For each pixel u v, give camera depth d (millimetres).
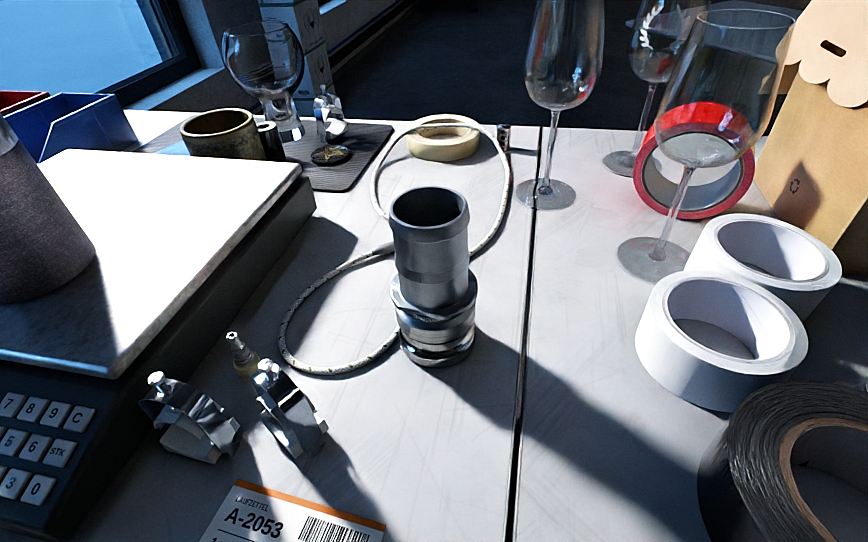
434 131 671
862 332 353
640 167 468
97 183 459
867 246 383
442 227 264
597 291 402
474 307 329
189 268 345
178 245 369
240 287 386
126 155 508
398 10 4767
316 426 286
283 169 464
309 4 2364
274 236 430
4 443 267
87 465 260
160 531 265
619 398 319
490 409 317
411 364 350
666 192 496
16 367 298
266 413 302
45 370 295
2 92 703
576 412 312
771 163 495
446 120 662
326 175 585
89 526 269
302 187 474
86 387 283
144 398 262
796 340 294
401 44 4282
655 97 2952
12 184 293
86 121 626
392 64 3799
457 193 291
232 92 2361
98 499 270
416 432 306
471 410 317
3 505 250
